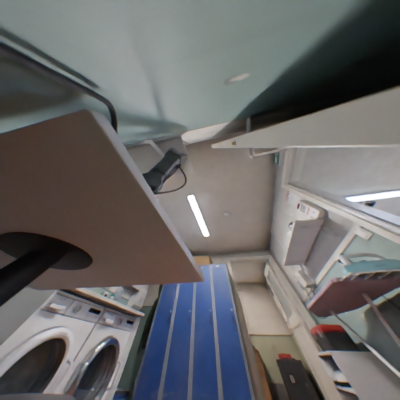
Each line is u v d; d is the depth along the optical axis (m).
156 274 0.387
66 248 0.296
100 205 0.216
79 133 0.147
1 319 0.725
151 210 0.220
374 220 0.774
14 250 0.305
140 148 0.678
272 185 1.858
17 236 0.272
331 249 1.144
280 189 1.734
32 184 0.193
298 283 1.898
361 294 0.791
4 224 0.255
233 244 2.817
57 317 0.840
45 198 0.209
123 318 1.286
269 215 2.237
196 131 0.578
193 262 0.350
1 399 0.358
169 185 1.903
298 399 2.071
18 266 0.260
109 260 0.339
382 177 1.736
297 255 1.507
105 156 0.163
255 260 2.755
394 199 1.958
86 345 0.949
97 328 1.046
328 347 1.102
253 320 3.324
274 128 0.181
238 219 2.319
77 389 0.819
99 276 0.408
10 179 0.188
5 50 0.063
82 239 0.281
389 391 0.817
